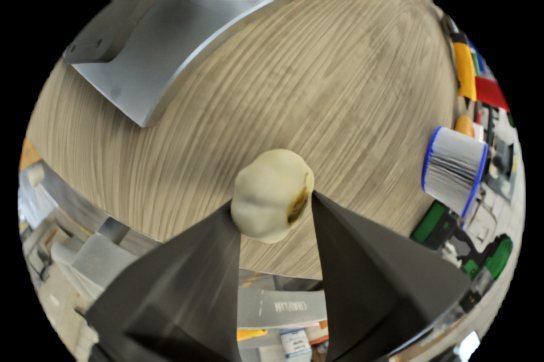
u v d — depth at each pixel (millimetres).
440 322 67
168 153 69
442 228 140
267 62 56
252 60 54
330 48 53
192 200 86
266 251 123
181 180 78
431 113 83
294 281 1738
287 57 55
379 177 109
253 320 154
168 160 71
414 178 123
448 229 129
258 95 65
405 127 88
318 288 2079
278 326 161
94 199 63
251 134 75
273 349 1698
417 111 81
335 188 104
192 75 51
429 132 95
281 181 51
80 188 53
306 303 224
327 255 58
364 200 118
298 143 82
